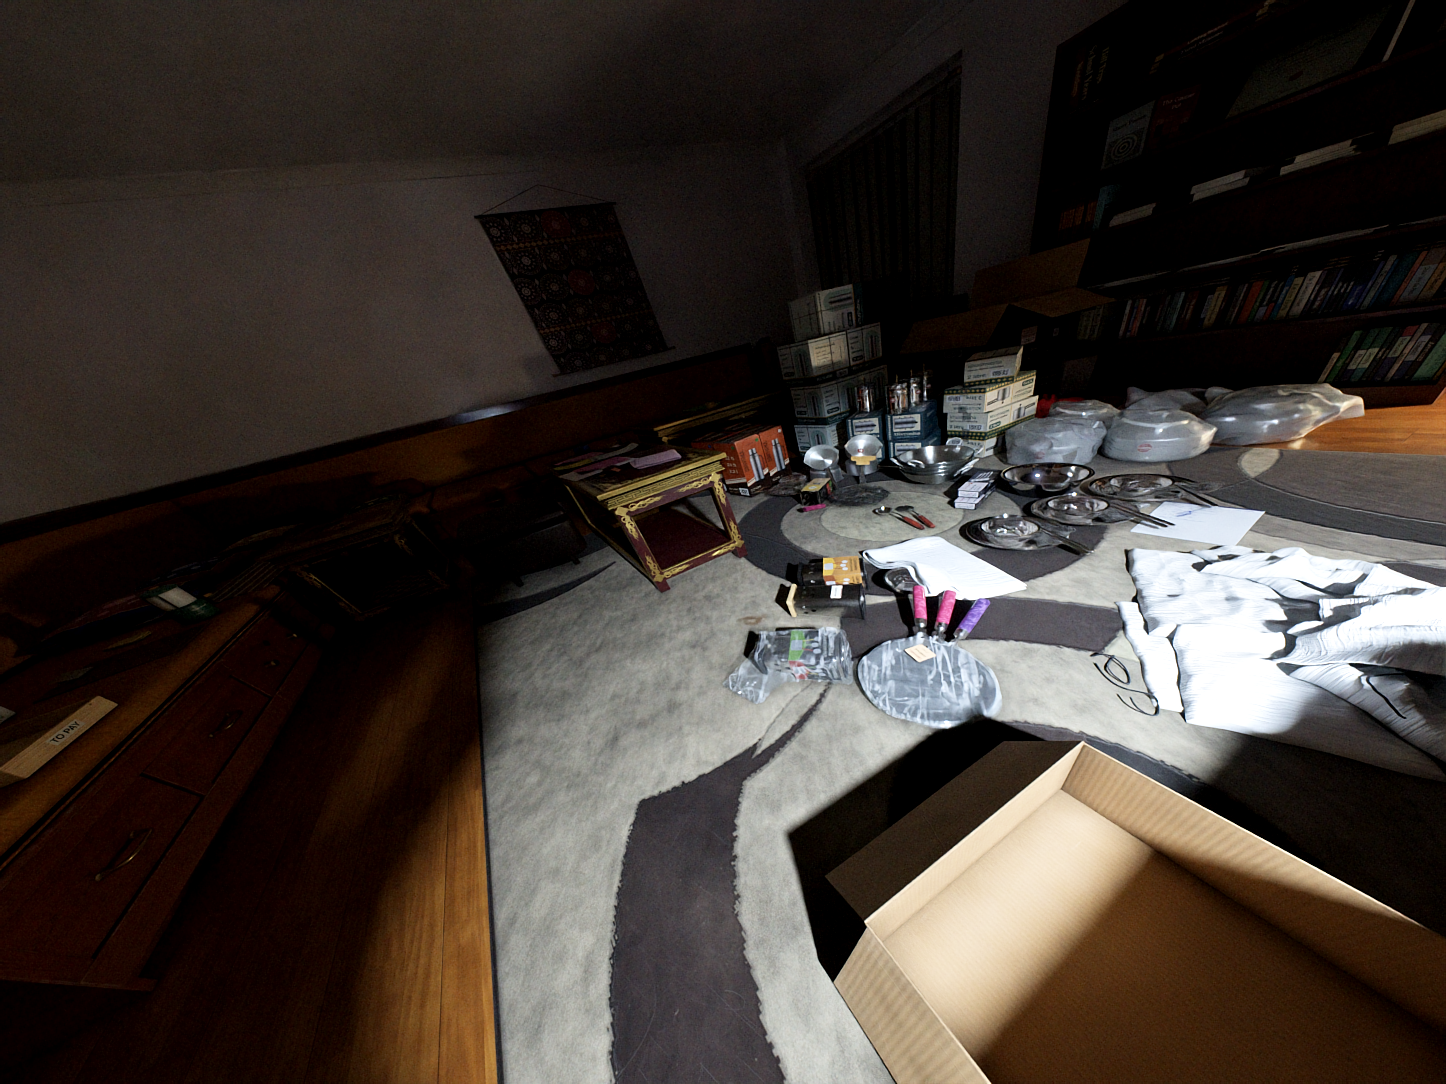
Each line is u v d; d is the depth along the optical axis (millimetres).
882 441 2280
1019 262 2314
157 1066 636
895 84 2561
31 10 1250
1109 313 2268
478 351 2966
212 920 827
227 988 712
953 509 1690
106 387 2260
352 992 666
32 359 2113
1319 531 1106
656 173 3008
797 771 827
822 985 550
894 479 2136
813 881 656
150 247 2135
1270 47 1596
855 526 1751
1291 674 746
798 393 2556
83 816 796
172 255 2177
